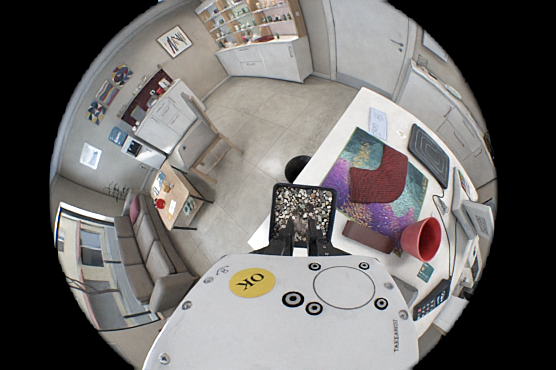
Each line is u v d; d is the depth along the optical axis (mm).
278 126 1547
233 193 1475
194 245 1460
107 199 1351
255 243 363
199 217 1533
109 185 1301
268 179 1402
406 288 196
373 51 655
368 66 920
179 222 1620
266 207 1333
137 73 798
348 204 320
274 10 605
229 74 2234
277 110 1628
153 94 1264
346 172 341
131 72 672
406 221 256
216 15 688
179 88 1431
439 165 223
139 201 1454
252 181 1446
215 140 1185
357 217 306
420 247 200
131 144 1411
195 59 1469
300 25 753
